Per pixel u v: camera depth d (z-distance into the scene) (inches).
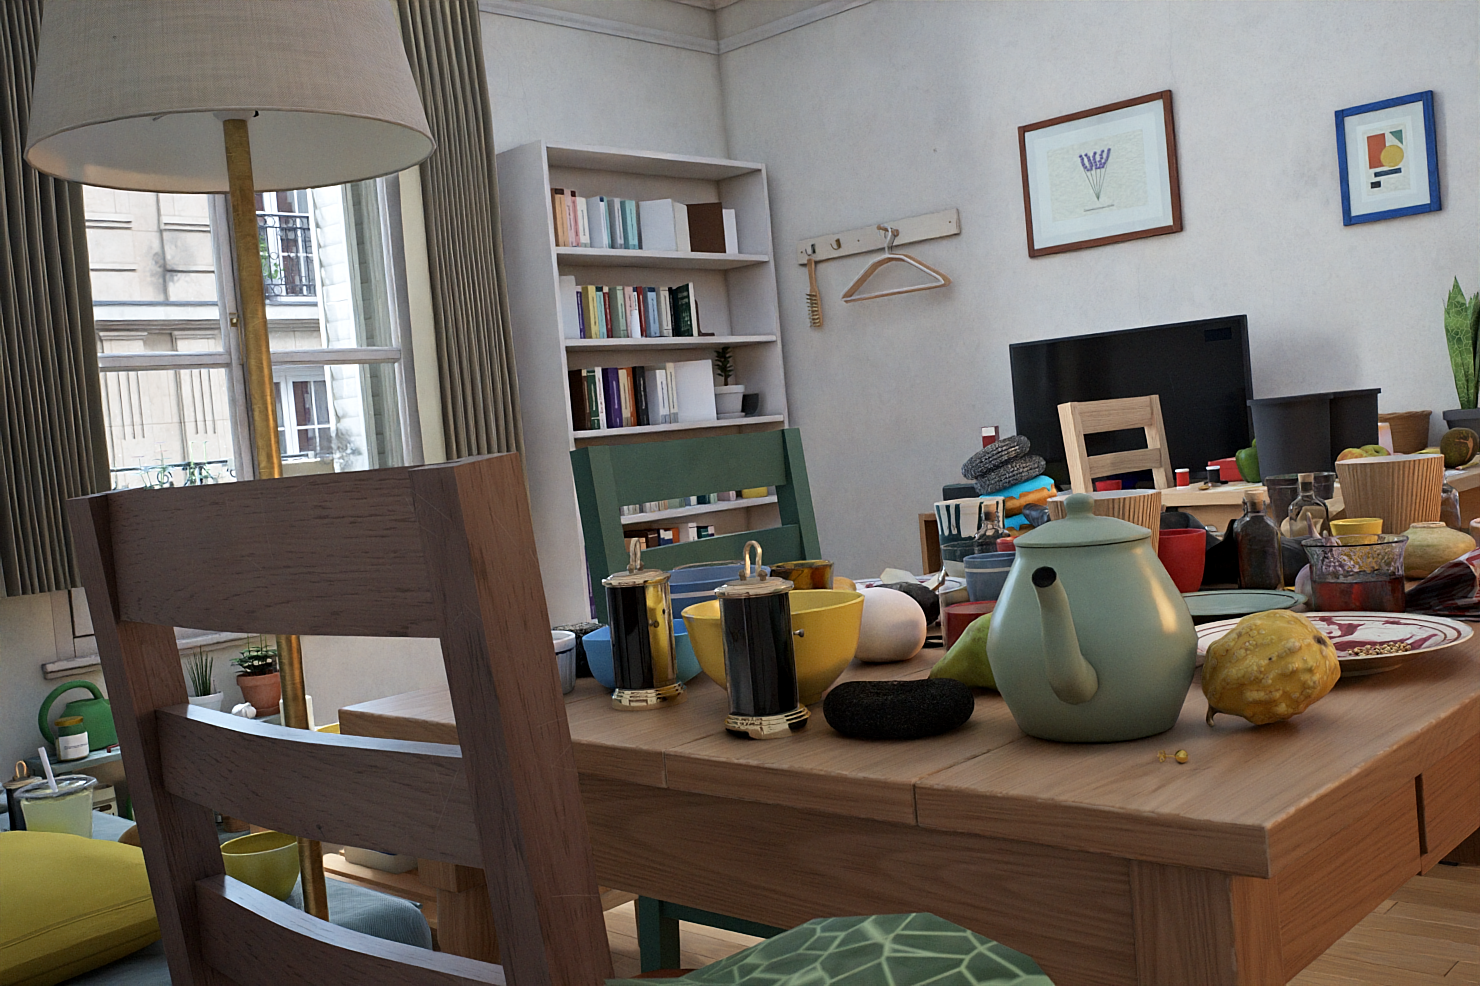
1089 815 27.89
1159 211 160.30
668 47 197.53
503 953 24.80
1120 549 32.67
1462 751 38.77
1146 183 161.06
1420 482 56.16
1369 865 34.02
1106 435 160.06
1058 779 29.88
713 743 36.47
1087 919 30.41
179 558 29.97
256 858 65.69
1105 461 136.90
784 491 78.69
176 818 34.23
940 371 183.31
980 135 176.08
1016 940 31.71
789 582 36.98
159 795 33.96
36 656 133.86
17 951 55.28
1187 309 159.61
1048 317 171.82
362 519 25.45
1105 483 152.53
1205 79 155.81
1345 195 146.02
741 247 199.78
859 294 191.20
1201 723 33.71
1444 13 138.71
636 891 40.50
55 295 130.39
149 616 31.82
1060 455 164.32
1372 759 29.29
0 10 128.23
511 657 23.67
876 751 33.93
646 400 182.49
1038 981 12.60
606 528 67.54
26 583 127.02
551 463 171.87
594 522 67.60
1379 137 143.40
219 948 33.60
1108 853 27.69
